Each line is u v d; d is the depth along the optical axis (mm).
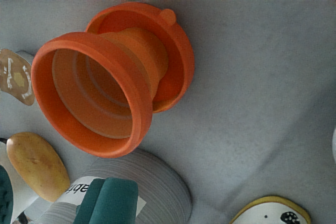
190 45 166
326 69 123
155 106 210
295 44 124
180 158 241
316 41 119
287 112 148
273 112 155
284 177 176
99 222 54
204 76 176
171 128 227
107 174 248
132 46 152
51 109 188
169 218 232
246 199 215
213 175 226
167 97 207
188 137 221
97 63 200
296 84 135
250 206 209
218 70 166
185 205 249
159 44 176
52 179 349
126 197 60
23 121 381
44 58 159
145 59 153
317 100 133
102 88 206
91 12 201
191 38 164
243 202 220
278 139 162
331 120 135
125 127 184
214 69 167
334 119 134
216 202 243
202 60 170
